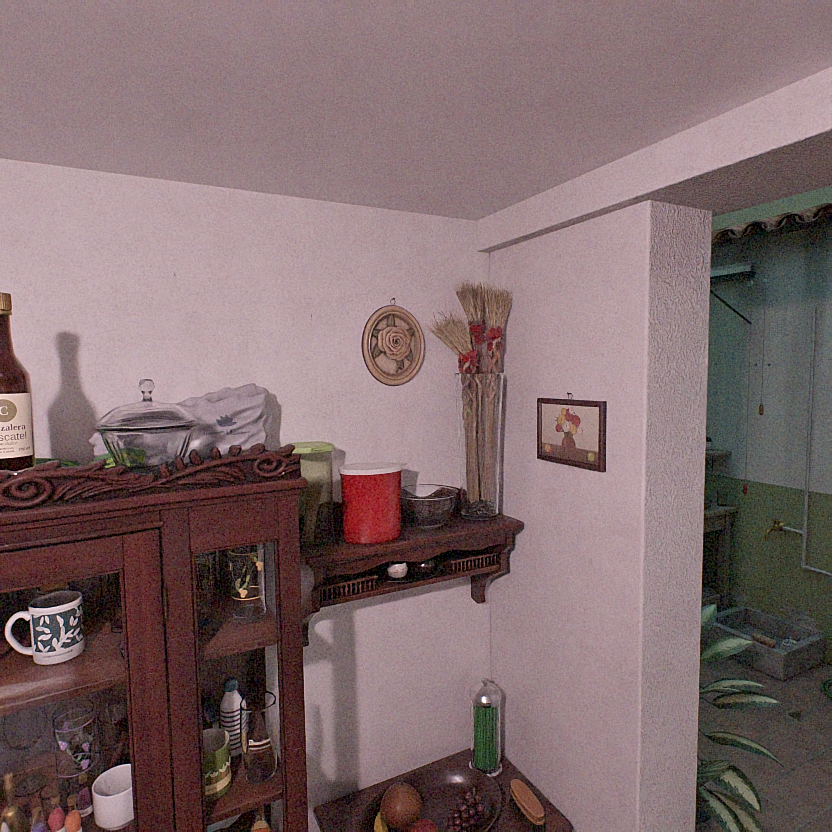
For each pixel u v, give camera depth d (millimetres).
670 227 1157
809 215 3351
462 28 692
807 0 648
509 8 655
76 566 828
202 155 1086
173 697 917
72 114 907
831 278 3365
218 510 932
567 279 1340
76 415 1172
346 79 810
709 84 839
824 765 2589
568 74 805
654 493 1186
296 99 868
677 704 1266
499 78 813
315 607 1280
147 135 991
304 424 1400
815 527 3512
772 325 3684
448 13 663
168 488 893
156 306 1229
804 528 3541
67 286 1150
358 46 728
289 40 713
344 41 716
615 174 1145
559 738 1447
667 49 744
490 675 1722
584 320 1297
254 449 946
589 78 816
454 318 1444
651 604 1204
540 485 1465
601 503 1278
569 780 1420
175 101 869
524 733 1579
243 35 701
